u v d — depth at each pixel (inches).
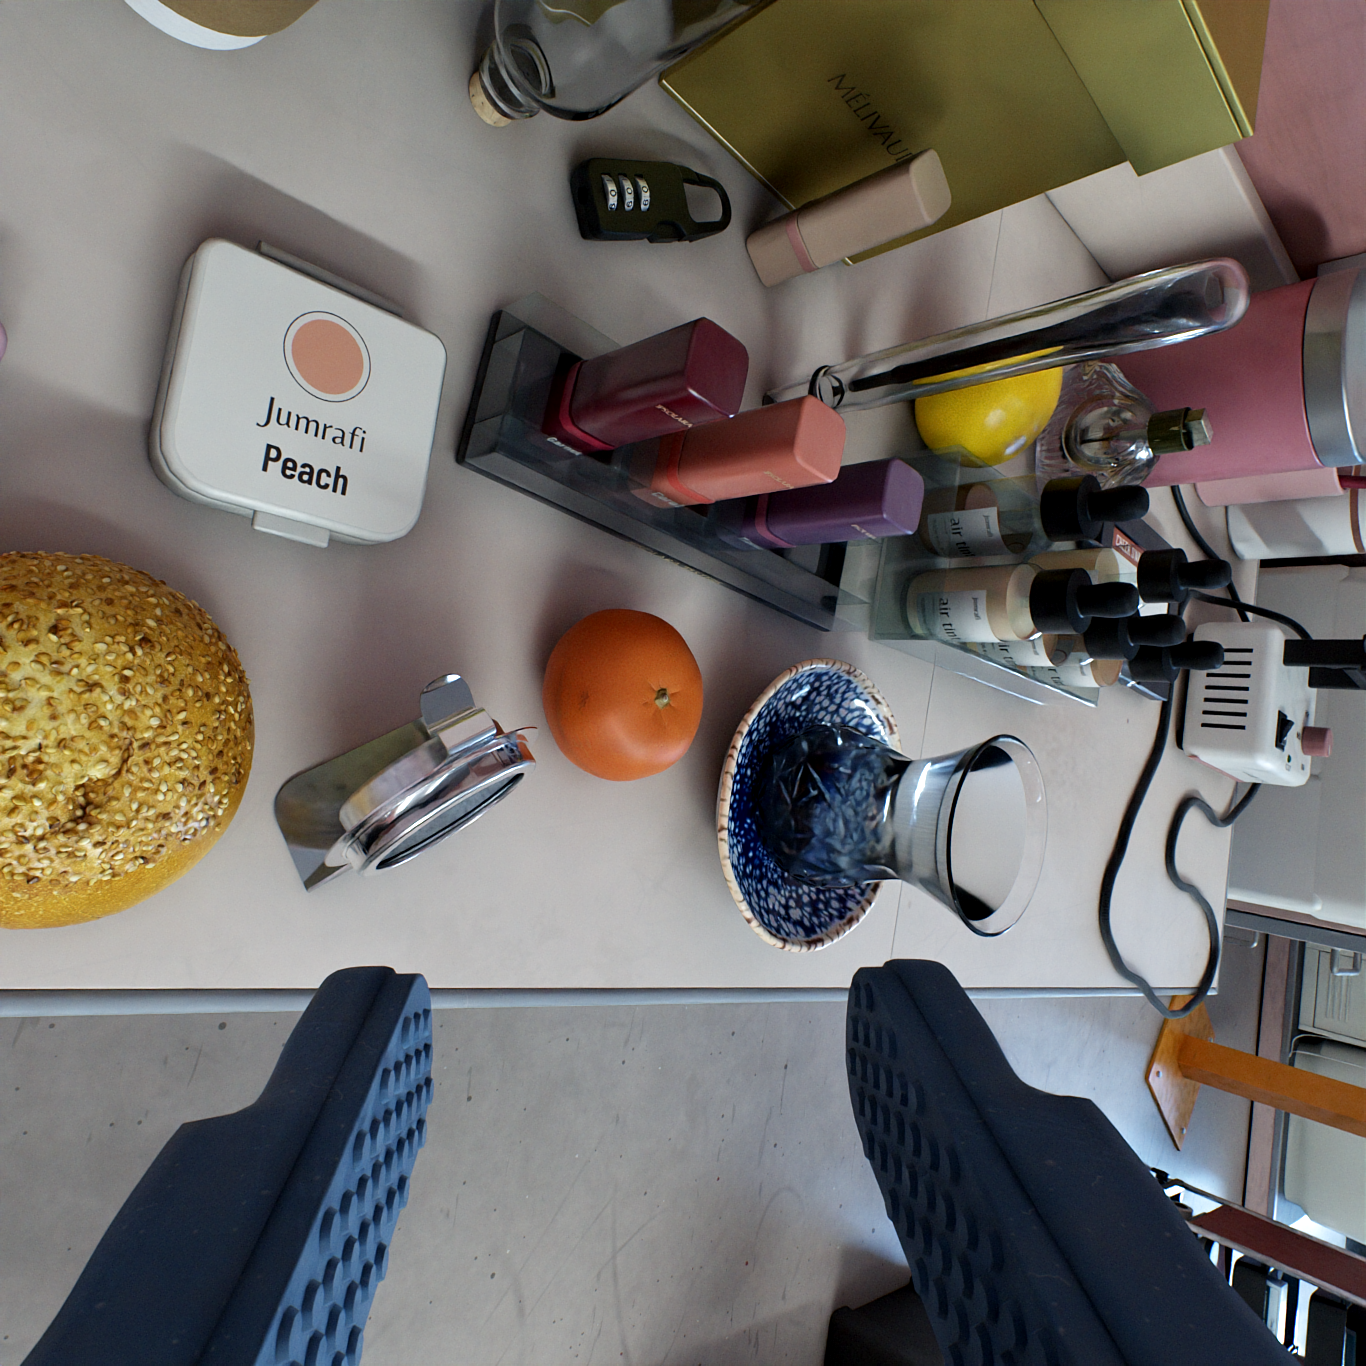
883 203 11.67
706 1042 58.55
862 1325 66.77
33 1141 34.12
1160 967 25.38
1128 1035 106.21
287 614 9.02
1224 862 28.98
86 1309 2.21
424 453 9.26
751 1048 61.52
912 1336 67.36
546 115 10.95
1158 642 15.14
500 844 10.75
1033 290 19.45
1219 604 26.62
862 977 4.01
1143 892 24.42
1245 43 10.43
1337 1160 132.47
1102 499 14.08
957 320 17.40
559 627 11.26
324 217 9.17
